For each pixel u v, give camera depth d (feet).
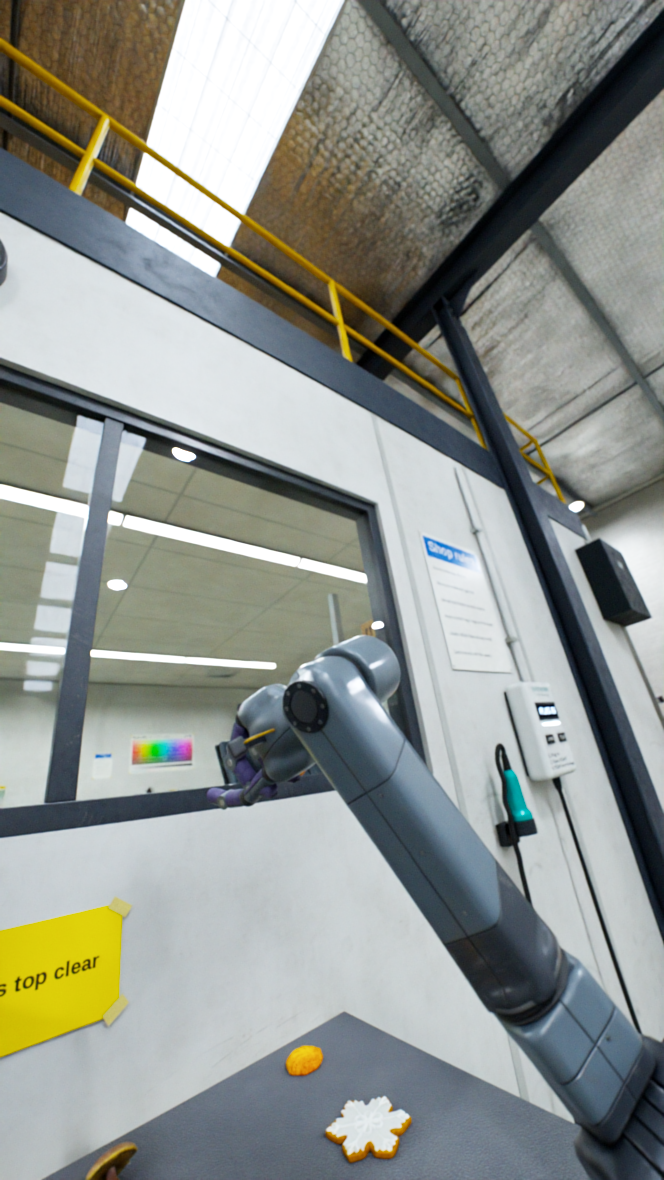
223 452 4.055
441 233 10.982
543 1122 1.424
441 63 8.032
